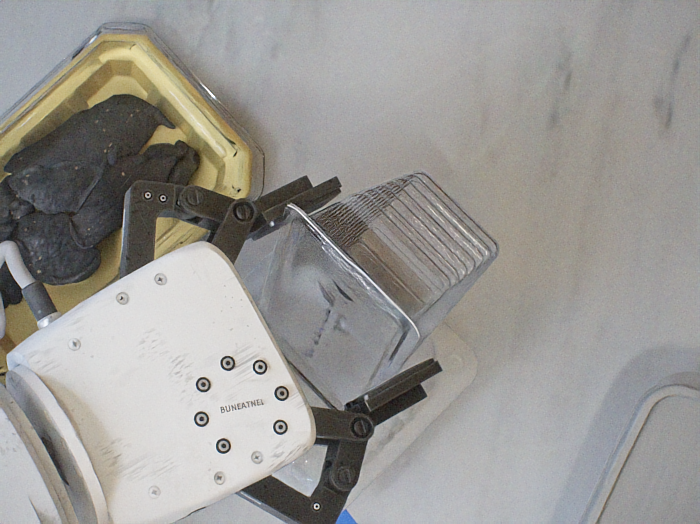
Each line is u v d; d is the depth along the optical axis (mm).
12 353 689
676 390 928
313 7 1017
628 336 1006
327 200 748
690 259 1011
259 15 1016
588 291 1008
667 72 1019
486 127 1014
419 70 1015
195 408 687
